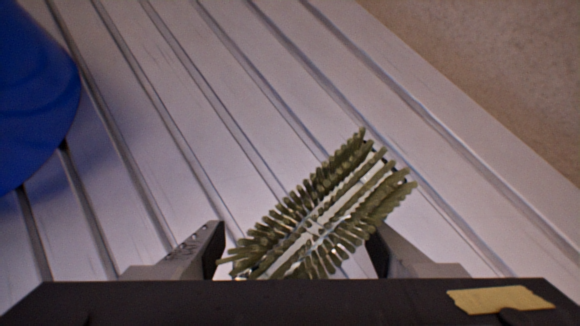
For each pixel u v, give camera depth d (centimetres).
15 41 23.4
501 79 27.5
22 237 24.8
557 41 21.8
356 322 6.4
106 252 24.7
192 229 23.8
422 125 25.4
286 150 25.7
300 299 7.1
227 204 24.3
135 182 26.2
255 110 27.5
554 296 7.2
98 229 25.8
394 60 28.2
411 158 24.3
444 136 25.9
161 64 30.7
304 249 13.2
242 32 31.4
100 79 30.7
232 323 6.4
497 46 25.9
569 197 22.1
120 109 29.0
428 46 32.5
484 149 24.1
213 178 25.3
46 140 26.7
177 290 7.4
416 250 11.4
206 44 31.2
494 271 20.7
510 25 24.0
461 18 27.2
